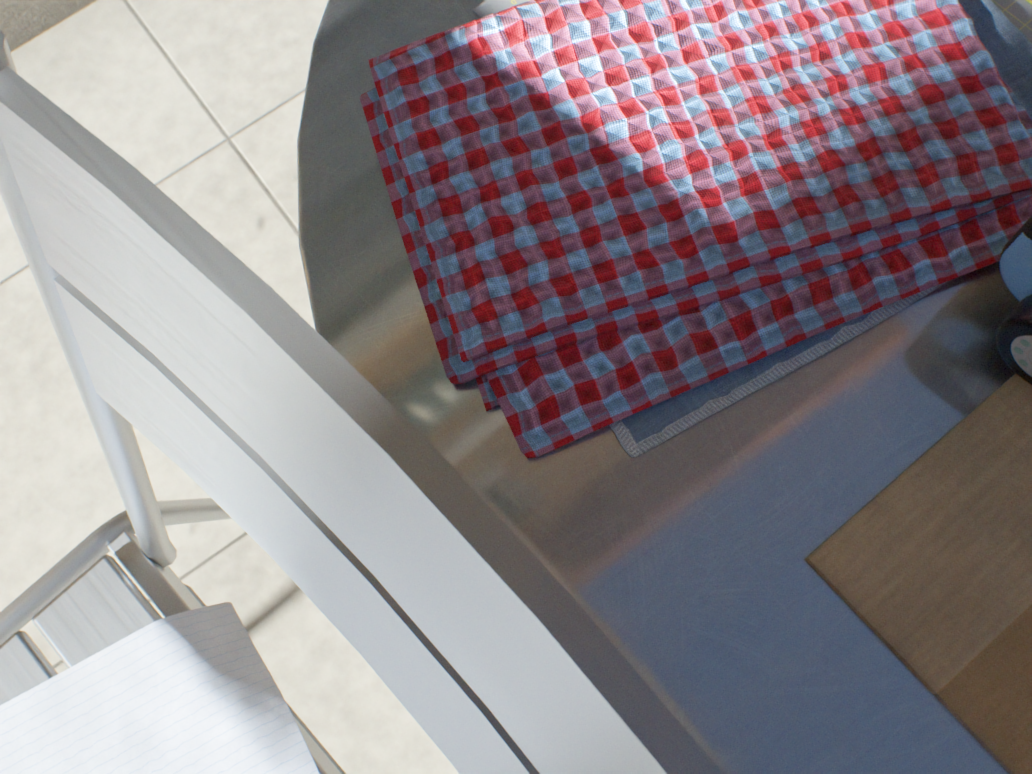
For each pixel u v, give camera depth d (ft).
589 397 1.173
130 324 1.189
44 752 2.007
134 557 2.163
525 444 1.174
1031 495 1.113
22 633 2.095
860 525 1.116
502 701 0.996
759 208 1.193
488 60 1.289
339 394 0.873
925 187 1.188
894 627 1.079
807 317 1.178
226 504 1.425
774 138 1.221
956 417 1.161
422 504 0.856
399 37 1.383
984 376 1.174
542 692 0.886
